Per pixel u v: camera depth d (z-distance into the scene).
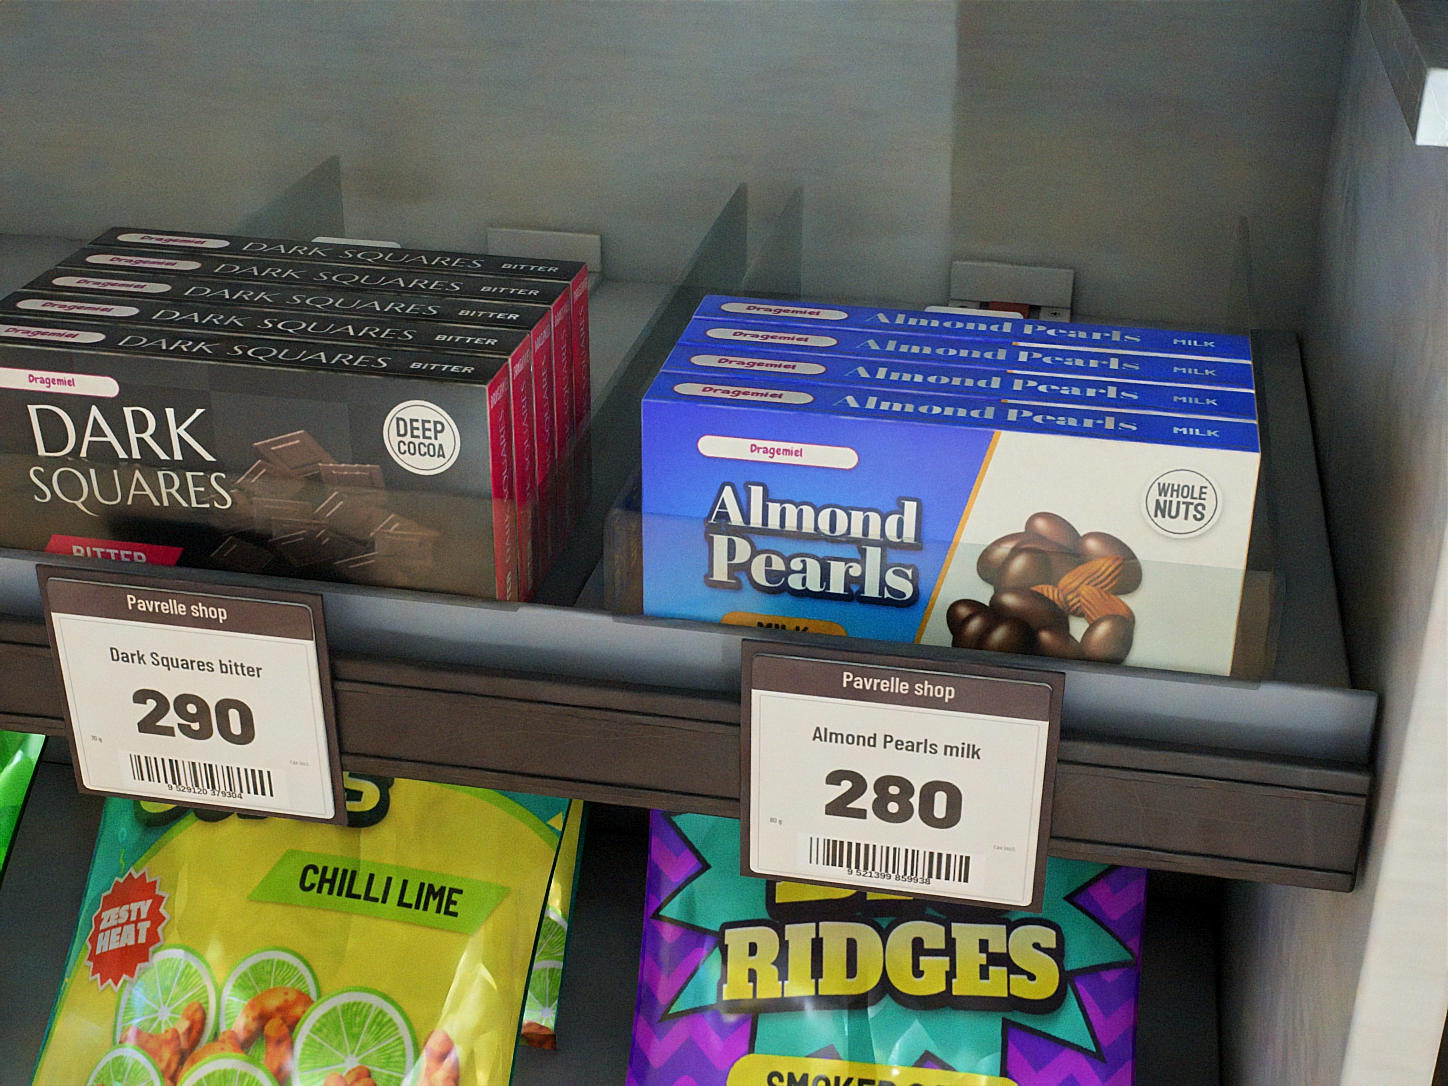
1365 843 0.508
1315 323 0.742
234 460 0.532
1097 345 0.538
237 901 0.726
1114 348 0.537
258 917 0.723
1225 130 0.758
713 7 0.775
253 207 0.850
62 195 0.864
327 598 0.541
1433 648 0.452
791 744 0.513
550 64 0.797
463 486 0.523
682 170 0.806
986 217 0.790
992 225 0.791
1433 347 0.479
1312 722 0.501
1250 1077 0.712
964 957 0.694
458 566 0.534
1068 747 0.502
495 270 0.587
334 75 0.817
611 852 0.941
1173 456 0.482
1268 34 0.740
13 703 0.561
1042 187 0.781
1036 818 0.509
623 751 0.529
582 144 0.809
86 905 0.760
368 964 0.716
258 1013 0.712
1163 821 0.506
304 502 0.534
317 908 0.723
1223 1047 0.819
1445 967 0.488
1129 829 0.509
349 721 0.542
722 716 0.518
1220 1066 0.824
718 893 0.720
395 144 0.825
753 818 0.526
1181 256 0.782
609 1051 0.818
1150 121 0.762
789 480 0.504
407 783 0.750
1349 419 0.620
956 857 0.520
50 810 0.967
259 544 0.543
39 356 0.530
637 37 0.786
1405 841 0.475
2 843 0.809
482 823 0.747
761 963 0.701
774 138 0.793
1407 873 0.479
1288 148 0.756
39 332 0.539
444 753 0.540
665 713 0.521
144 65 0.831
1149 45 0.750
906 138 0.783
